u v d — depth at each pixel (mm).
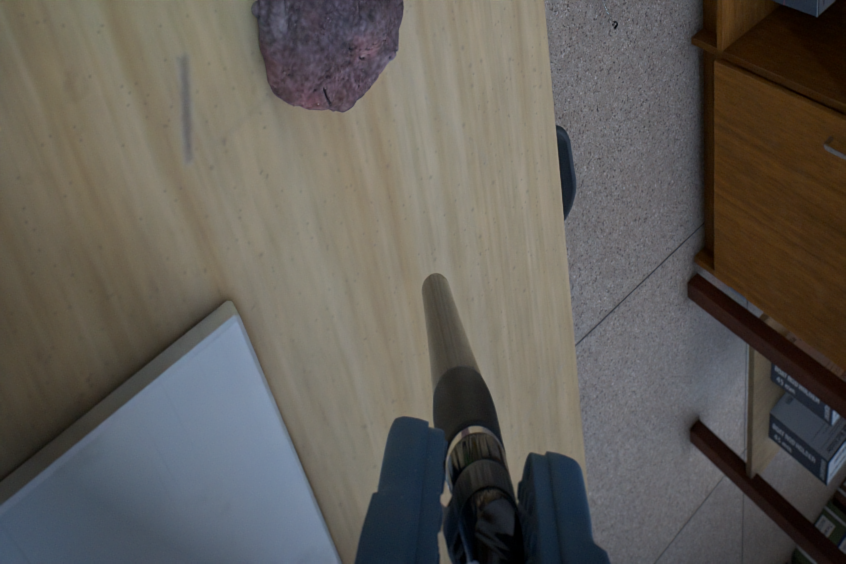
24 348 238
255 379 279
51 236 236
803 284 1850
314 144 288
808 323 1876
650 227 2019
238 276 280
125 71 238
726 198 1984
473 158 342
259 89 269
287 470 299
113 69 236
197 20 249
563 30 1635
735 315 2083
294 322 301
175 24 245
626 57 1792
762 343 2012
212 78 257
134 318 259
